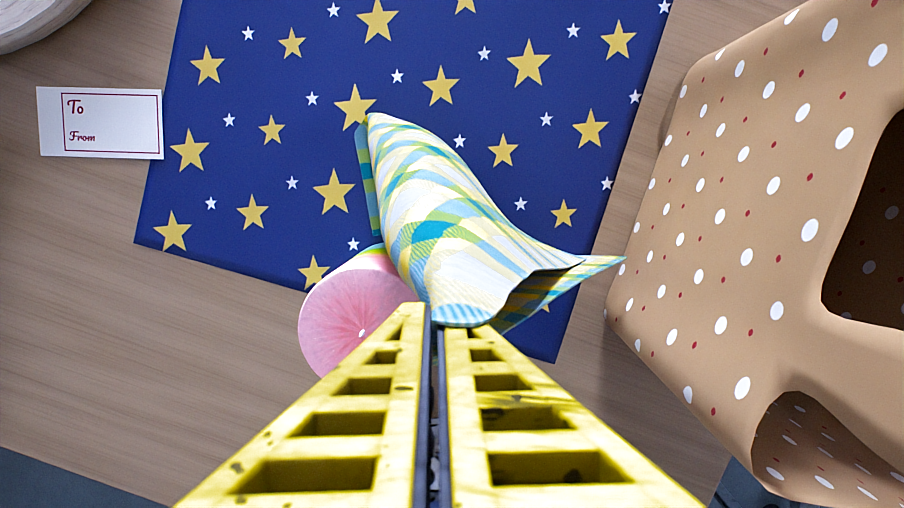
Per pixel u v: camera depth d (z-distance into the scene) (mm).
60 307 382
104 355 385
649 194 338
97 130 362
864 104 167
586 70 345
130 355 384
